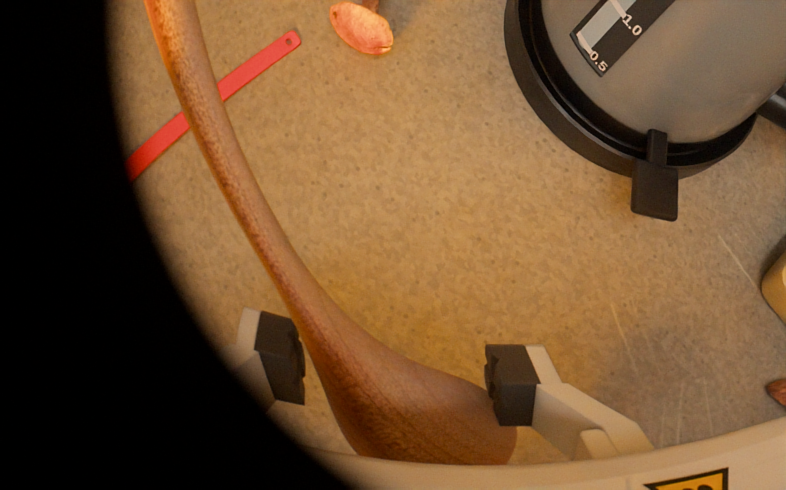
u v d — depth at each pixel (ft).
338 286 0.561
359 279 0.590
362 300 0.573
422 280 0.653
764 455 0.245
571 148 0.944
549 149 0.926
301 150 0.639
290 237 0.552
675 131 0.928
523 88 0.946
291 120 0.652
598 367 0.722
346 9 0.714
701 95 0.861
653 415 0.708
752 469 0.231
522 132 0.913
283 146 0.621
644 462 0.227
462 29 0.955
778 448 0.253
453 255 0.708
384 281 0.614
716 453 0.244
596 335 0.758
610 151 0.916
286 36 0.709
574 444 0.286
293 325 0.248
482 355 0.632
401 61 0.841
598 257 0.853
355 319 0.547
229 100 0.587
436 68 0.878
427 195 0.740
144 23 0.509
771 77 0.868
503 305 0.705
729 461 0.237
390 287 0.614
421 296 0.636
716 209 1.058
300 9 0.756
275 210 0.558
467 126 0.855
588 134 0.907
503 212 0.804
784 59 0.833
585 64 0.883
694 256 0.961
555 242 0.825
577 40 0.877
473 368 0.610
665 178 0.871
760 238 1.074
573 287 0.793
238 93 0.605
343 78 0.752
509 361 0.324
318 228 0.592
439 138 0.810
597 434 0.265
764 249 1.062
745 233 1.061
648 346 0.793
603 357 0.738
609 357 0.744
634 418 0.688
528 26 0.985
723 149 1.072
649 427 0.689
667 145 0.966
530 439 0.577
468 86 0.899
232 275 0.449
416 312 0.615
